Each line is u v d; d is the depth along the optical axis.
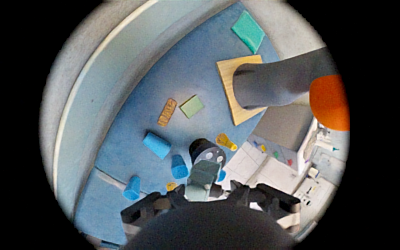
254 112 0.467
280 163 1.458
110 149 0.329
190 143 0.427
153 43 0.233
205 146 0.332
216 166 0.183
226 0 0.266
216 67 0.369
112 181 0.363
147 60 0.292
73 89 0.094
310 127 0.452
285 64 0.198
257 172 1.792
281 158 0.799
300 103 0.615
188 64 0.336
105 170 0.340
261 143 0.946
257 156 1.706
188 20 0.257
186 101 0.364
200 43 0.323
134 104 0.321
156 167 0.412
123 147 0.345
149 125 0.357
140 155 0.376
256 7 0.291
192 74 0.351
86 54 0.083
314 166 0.955
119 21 0.088
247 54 0.389
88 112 0.161
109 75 0.159
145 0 0.085
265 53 0.418
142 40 0.165
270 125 0.790
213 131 0.443
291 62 0.183
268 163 1.662
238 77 0.356
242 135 0.504
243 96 0.370
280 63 0.212
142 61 0.268
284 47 0.391
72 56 0.063
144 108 0.335
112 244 0.494
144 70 0.337
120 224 0.355
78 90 0.101
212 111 0.415
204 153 0.315
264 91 0.281
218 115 0.429
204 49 0.334
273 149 0.800
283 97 0.240
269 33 0.386
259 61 0.400
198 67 0.350
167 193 0.098
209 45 0.334
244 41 0.359
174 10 0.146
